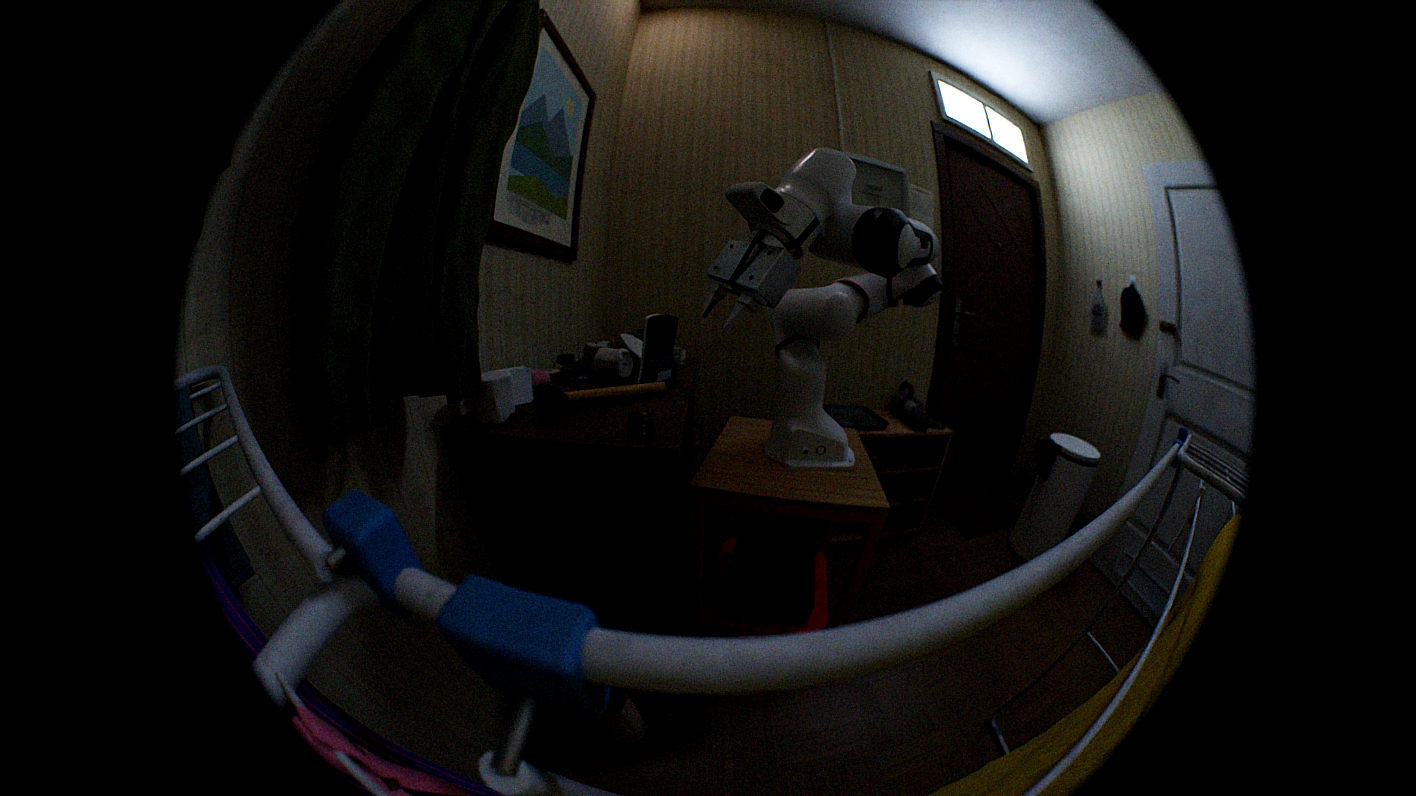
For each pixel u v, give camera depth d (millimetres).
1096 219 697
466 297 274
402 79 71
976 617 53
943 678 498
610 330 1248
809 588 738
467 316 275
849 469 654
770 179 1095
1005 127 898
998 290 1228
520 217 532
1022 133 873
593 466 406
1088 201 710
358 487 200
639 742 408
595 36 543
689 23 826
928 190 1082
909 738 344
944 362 1293
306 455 124
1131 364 633
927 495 1182
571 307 900
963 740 258
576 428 427
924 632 54
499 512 431
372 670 103
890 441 1386
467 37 98
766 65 921
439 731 137
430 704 162
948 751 248
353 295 134
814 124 1016
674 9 783
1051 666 197
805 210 336
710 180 1094
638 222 1135
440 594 53
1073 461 691
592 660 51
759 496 564
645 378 648
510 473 410
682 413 513
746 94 975
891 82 912
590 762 328
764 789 290
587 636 56
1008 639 522
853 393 1338
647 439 407
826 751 378
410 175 153
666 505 426
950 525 1242
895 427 1122
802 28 828
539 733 368
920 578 952
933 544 1134
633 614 496
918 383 1332
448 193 210
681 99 979
